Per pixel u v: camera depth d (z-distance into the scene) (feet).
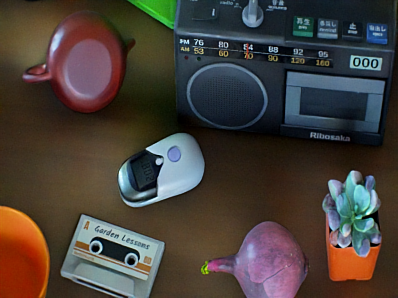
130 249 4.211
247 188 4.371
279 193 4.358
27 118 4.543
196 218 4.310
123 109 4.558
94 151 4.463
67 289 4.173
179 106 4.420
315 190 4.362
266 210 4.323
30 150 4.469
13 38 4.740
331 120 4.365
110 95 4.461
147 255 4.197
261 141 4.474
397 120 4.514
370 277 4.168
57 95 4.451
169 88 4.604
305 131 4.429
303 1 4.205
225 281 4.179
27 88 4.614
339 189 4.088
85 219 4.277
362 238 4.001
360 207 4.036
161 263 4.219
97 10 4.806
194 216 4.314
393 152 4.441
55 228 4.298
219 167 4.419
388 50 4.093
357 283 4.168
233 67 4.230
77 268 4.167
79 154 4.457
